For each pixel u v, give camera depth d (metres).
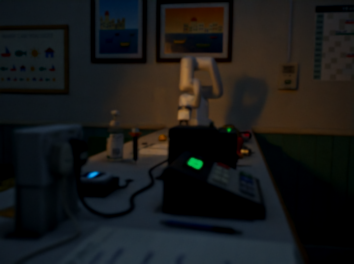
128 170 1.130
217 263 0.476
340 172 2.616
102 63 2.868
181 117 2.140
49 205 0.607
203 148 1.033
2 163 3.089
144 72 2.814
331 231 2.661
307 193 2.669
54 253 0.525
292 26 2.597
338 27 2.540
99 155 1.410
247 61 2.672
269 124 2.682
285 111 2.654
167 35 2.751
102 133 2.909
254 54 2.659
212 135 1.027
